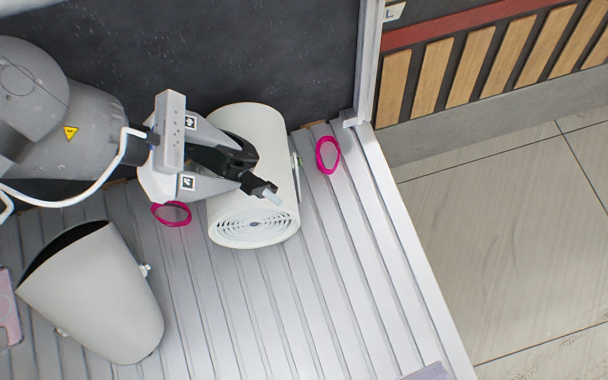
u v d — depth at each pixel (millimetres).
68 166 607
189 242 1106
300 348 1021
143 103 973
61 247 948
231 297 1061
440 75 1425
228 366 1012
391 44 1261
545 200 1881
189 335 1035
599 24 1459
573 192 1890
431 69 1389
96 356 1025
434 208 1880
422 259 1081
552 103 1772
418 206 1884
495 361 1683
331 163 1166
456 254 1816
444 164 1942
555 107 1804
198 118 729
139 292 929
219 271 1082
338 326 1035
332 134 1207
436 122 1649
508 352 1693
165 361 1030
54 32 786
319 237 1103
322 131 1196
